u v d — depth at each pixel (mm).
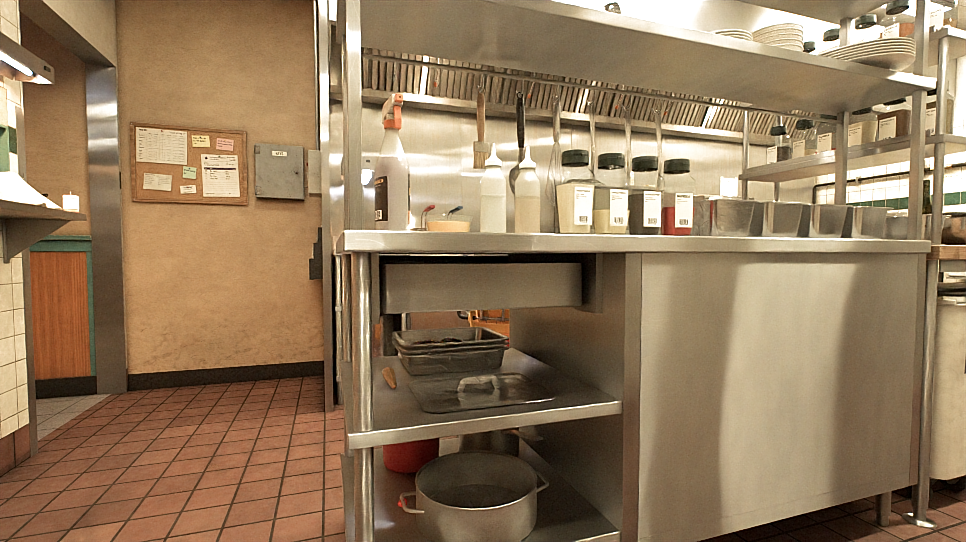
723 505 1167
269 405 2658
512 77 1185
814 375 1258
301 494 1661
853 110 1577
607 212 1089
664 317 1082
